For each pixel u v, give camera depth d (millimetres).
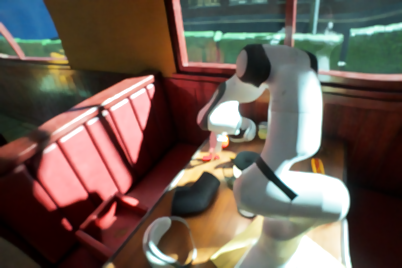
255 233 782
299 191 459
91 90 2082
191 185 1021
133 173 1437
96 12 1541
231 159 1122
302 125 446
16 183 867
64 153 1046
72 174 1082
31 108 3138
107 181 1268
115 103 1247
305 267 659
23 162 903
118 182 1342
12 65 2669
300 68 457
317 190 451
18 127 3445
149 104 1495
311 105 445
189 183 1033
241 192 496
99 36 1656
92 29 1653
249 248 730
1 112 3982
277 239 533
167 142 1709
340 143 1143
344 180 936
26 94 2961
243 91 701
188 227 815
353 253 950
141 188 1438
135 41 1512
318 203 442
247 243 755
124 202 1158
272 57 508
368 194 1185
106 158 1248
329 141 1169
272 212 475
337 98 1059
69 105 2463
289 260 578
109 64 1770
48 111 2861
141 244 806
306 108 444
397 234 1016
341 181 934
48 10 1788
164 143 1700
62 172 1033
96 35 1666
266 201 472
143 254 772
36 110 3074
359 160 1169
